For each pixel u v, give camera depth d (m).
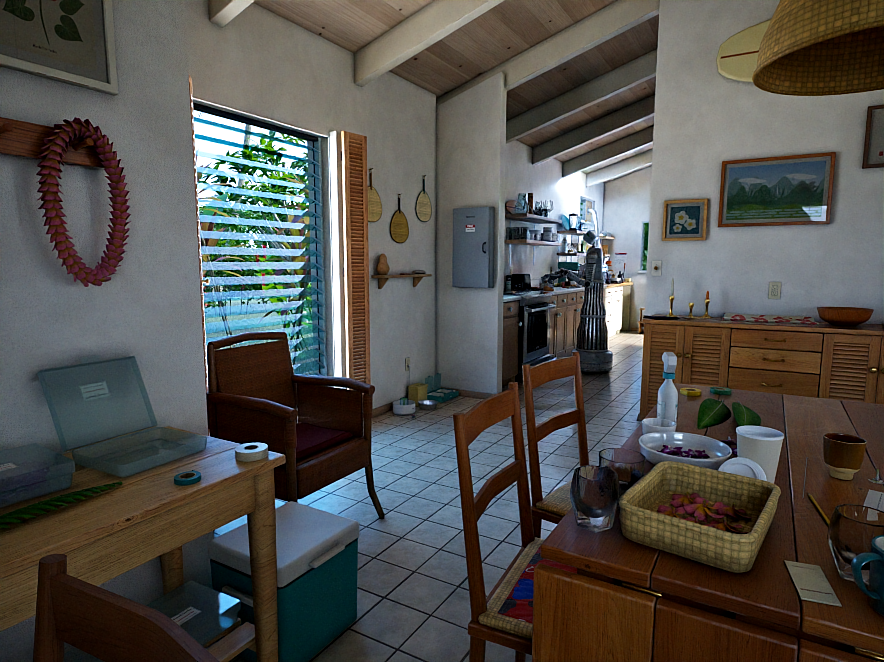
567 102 5.663
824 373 3.341
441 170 5.036
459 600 2.031
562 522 1.030
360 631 1.859
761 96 3.728
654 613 0.837
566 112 5.680
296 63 3.540
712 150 3.912
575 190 8.810
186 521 1.234
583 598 0.888
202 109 3.066
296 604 1.647
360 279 4.014
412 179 4.751
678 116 3.998
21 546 0.960
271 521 1.431
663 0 3.966
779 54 1.034
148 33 1.568
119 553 1.107
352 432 2.674
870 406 1.875
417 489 3.030
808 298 3.718
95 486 1.219
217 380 2.455
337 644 1.796
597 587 0.876
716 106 3.870
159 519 1.177
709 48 3.853
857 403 1.915
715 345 3.641
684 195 4.035
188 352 1.743
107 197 1.501
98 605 0.573
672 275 4.136
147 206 1.598
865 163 3.468
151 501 1.143
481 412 1.362
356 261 3.970
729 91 3.820
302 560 1.652
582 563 0.914
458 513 2.739
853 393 3.281
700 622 0.799
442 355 5.248
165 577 1.658
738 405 1.804
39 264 1.372
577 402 2.087
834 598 0.792
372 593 2.076
